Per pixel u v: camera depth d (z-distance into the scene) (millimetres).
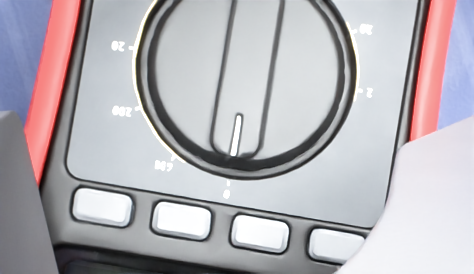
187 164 167
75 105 166
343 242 169
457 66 211
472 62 211
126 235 166
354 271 68
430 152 94
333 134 171
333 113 170
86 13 165
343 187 170
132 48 166
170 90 166
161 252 167
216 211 168
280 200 169
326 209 170
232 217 168
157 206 166
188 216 166
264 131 167
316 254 169
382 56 171
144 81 168
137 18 166
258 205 168
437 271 68
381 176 171
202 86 166
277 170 171
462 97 212
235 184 168
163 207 166
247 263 168
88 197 165
